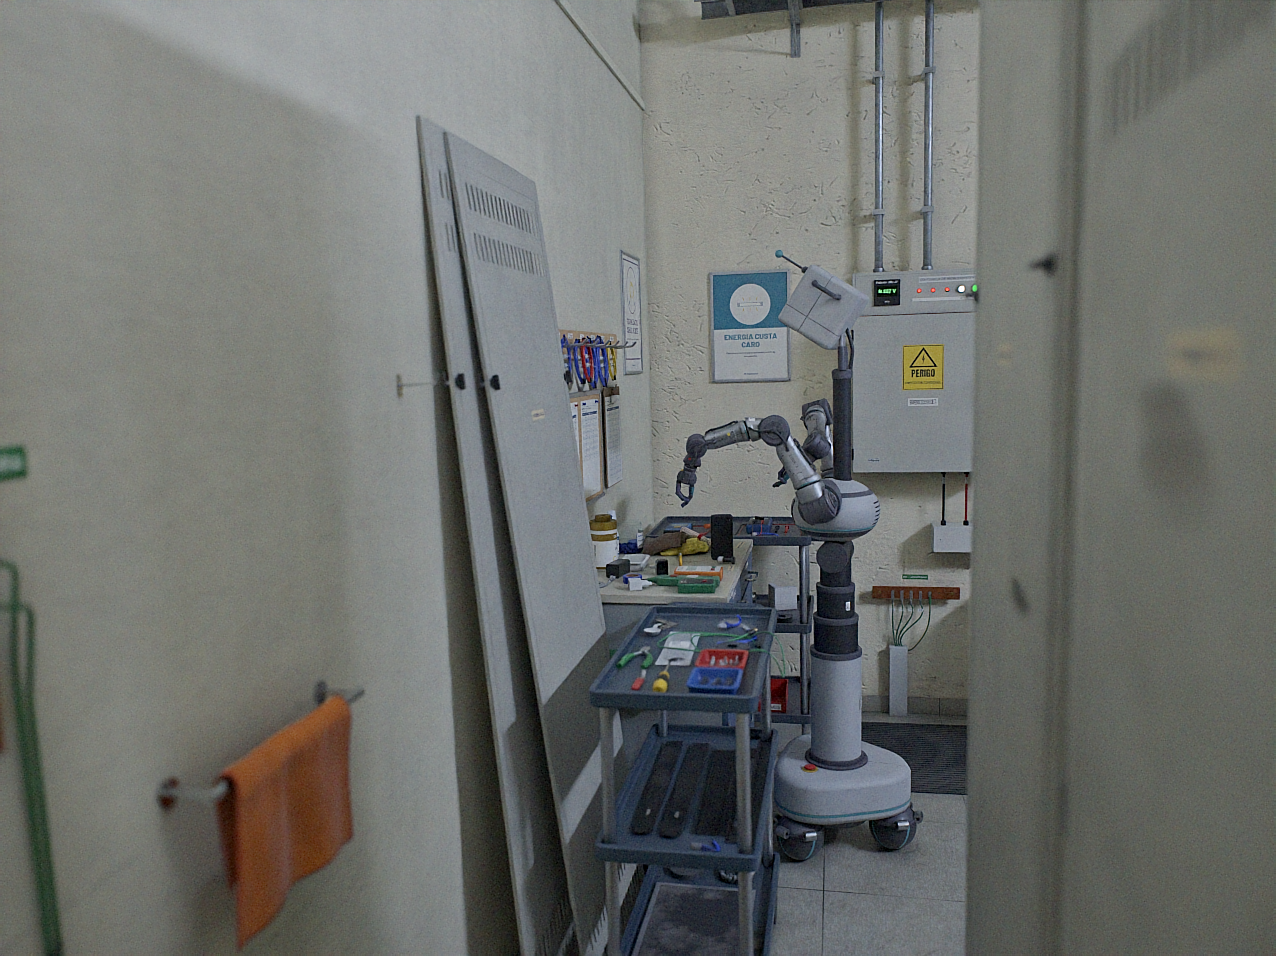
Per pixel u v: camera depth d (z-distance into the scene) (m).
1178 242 0.539
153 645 1.083
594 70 3.077
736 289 3.855
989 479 1.205
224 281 1.211
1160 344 0.569
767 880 2.427
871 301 3.621
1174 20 0.544
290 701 1.354
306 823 1.262
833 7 3.647
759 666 1.981
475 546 1.862
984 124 1.235
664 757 2.351
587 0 2.993
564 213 2.731
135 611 1.055
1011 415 1.052
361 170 1.562
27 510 0.915
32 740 0.912
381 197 1.630
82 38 0.983
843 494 2.704
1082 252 0.758
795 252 3.796
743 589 3.021
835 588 2.786
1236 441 0.461
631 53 3.638
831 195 3.740
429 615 1.817
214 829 1.188
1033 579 0.938
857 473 3.865
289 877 1.237
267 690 1.299
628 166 3.579
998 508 1.138
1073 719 0.781
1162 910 0.569
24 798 0.910
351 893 1.522
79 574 0.977
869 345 3.626
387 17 1.654
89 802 0.989
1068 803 0.799
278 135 1.329
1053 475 0.853
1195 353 0.513
